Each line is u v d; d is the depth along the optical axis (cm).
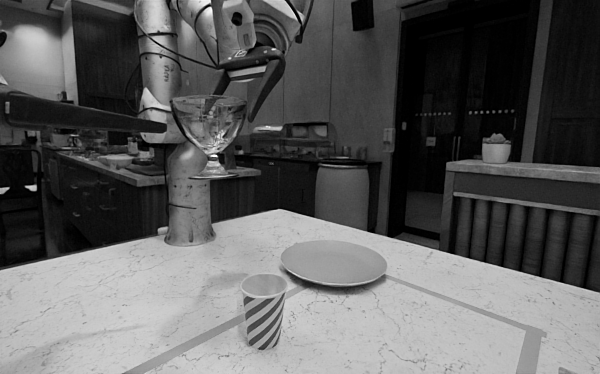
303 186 350.6
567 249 83.9
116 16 738.1
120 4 732.4
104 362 42.6
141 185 167.0
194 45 639.4
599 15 219.9
